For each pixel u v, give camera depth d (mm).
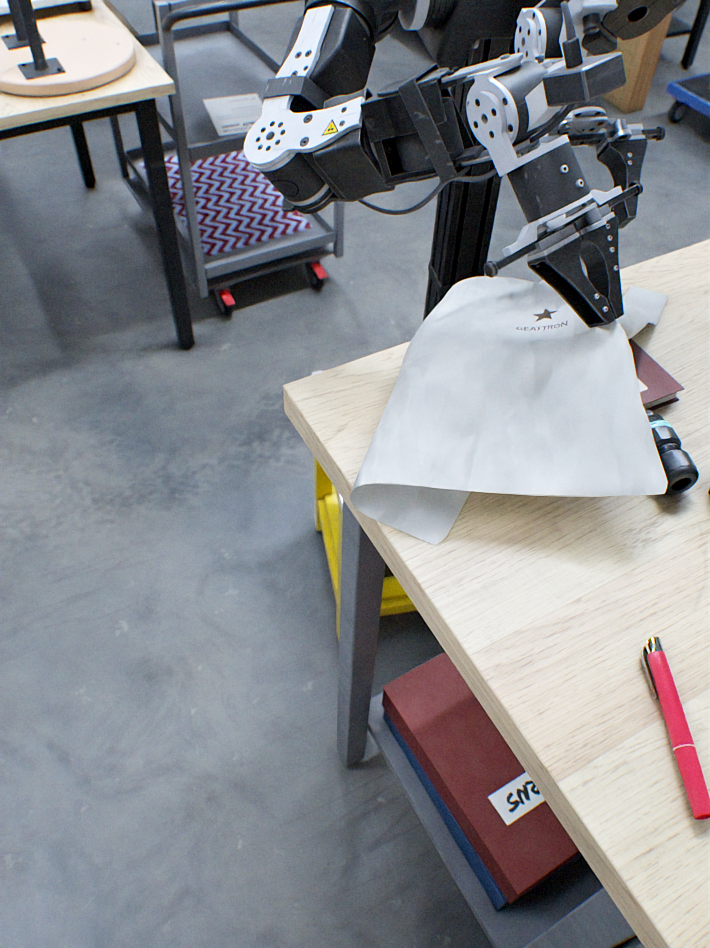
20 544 1701
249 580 1661
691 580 629
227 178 2423
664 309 861
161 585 1645
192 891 1266
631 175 719
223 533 1738
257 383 2054
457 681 1184
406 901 1267
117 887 1265
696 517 671
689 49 3438
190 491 1812
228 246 2182
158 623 1587
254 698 1489
